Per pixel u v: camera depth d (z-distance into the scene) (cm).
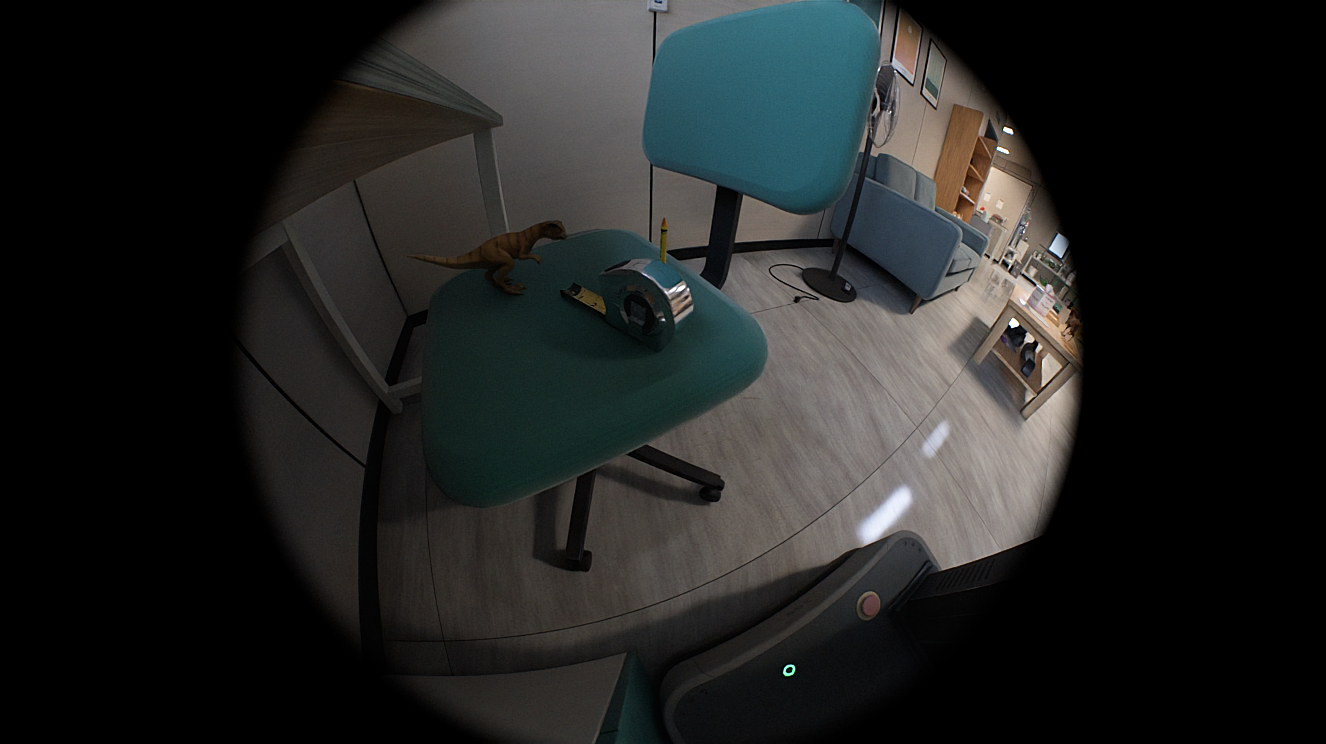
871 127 68.3
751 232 148.5
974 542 40.2
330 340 48.0
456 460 21.5
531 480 22.8
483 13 38.1
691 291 40.3
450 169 74.1
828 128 20.1
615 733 9.1
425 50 38.7
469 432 23.6
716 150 33.6
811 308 119.5
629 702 15.4
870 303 127.6
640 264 27.6
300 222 33.2
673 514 60.7
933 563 25.8
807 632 23.5
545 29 51.0
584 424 25.5
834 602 26.0
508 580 45.9
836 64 15.3
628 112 86.0
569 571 49.7
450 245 93.7
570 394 27.5
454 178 77.3
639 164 103.7
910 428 73.6
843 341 104.5
